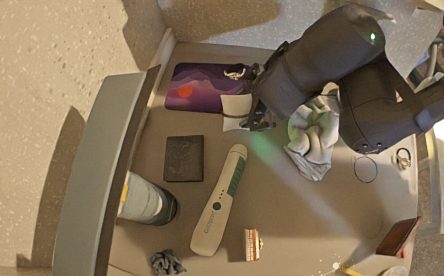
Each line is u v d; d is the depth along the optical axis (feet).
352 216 1.514
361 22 0.780
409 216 1.428
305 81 1.088
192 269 1.488
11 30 0.646
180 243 1.571
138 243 1.588
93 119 0.847
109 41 1.379
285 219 1.572
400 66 1.839
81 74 1.193
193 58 2.203
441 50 5.537
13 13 0.624
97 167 0.749
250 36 2.085
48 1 0.800
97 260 0.617
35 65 0.845
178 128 1.928
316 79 1.060
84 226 0.669
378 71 0.946
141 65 1.854
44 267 0.920
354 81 0.999
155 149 1.875
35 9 0.740
